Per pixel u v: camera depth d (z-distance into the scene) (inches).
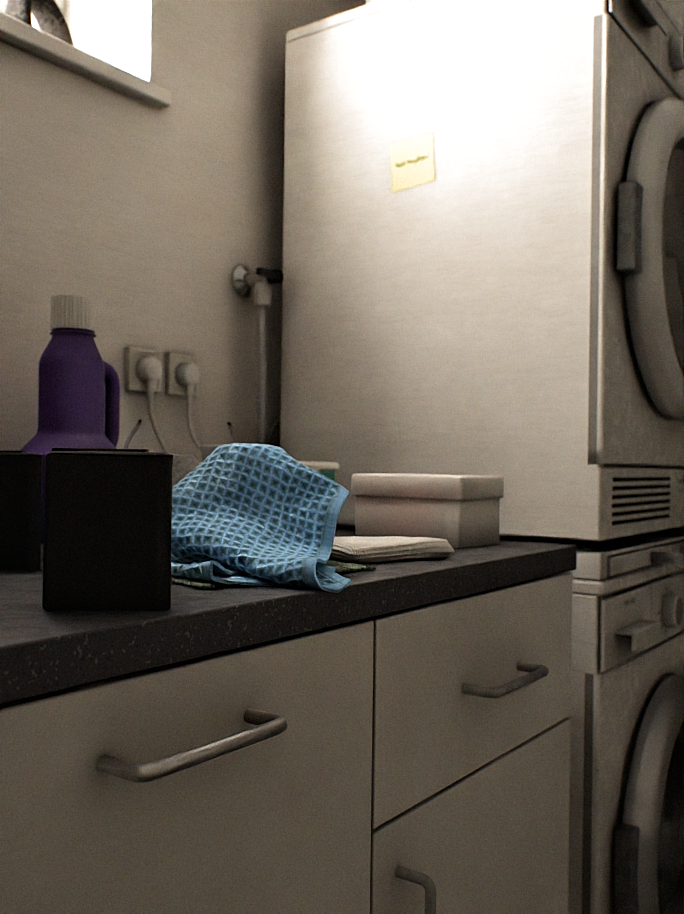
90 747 20.24
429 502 42.23
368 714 29.38
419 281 54.26
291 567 27.32
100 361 43.71
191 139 56.08
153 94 52.33
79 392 42.18
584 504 48.17
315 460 58.71
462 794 34.76
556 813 42.45
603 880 48.42
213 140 57.67
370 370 56.26
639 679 53.13
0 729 18.38
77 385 42.07
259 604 24.79
